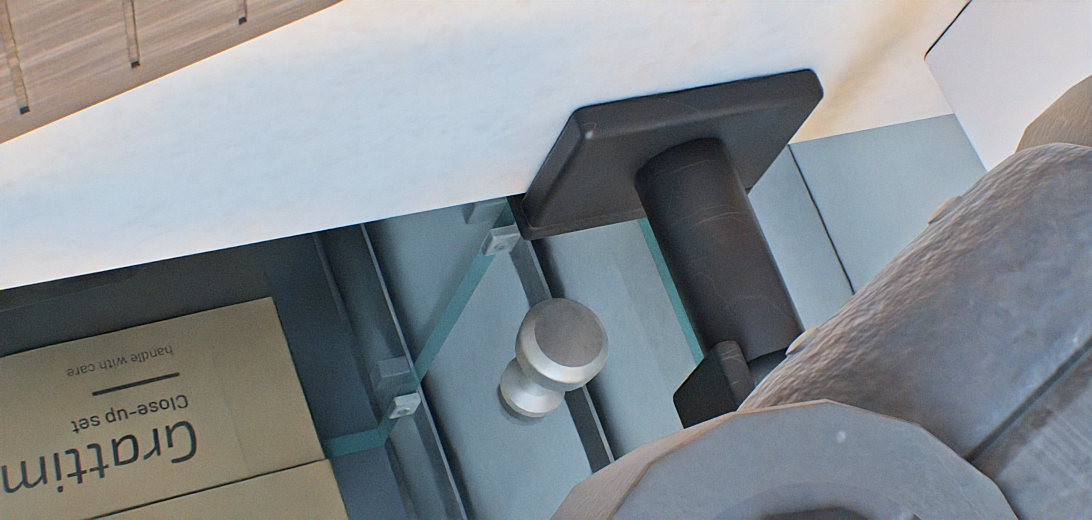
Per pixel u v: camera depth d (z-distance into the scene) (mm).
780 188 606
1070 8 418
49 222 389
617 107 426
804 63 445
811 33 432
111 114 361
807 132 481
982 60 446
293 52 363
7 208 378
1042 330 96
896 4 434
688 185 436
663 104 430
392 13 363
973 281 98
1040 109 433
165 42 249
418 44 377
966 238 100
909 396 95
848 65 454
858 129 491
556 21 388
